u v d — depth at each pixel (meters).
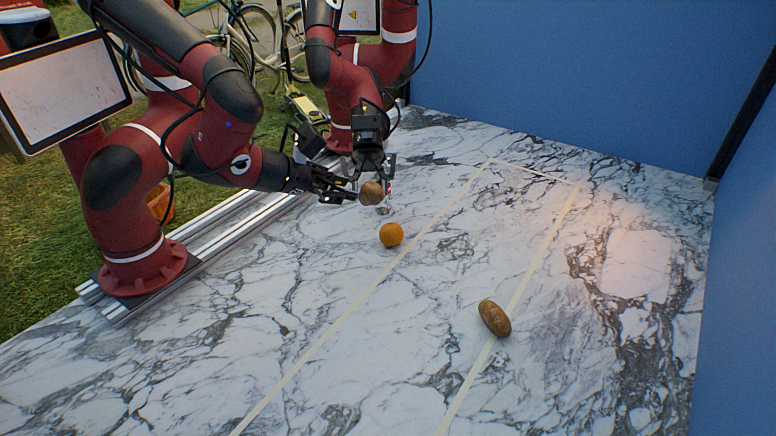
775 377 0.557
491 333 0.961
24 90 0.715
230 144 0.685
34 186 2.982
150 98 0.930
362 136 0.982
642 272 1.111
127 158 0.826
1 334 1.964
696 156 1.450
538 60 1.591
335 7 0.987
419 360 0.907
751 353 0.655
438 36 1.775
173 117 0.928
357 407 0.825
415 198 1.396
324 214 1.331
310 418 0.809
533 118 1.716
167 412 0.821
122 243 0.943
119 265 0.984
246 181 0.756
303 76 4.722
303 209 1.354
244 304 1.039
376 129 0.934
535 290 1.065
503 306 1.024
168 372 0.891
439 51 1.807
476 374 0.879
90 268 2.297
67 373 0.892
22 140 0.725
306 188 0.828
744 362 0.667
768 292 0.684
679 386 0.853
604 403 0.826
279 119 3.850
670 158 1.499
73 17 7.305
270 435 0.784
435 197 1.400
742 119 1.294
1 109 0.687
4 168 3.179
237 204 1.326
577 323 0.981
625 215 1.309
